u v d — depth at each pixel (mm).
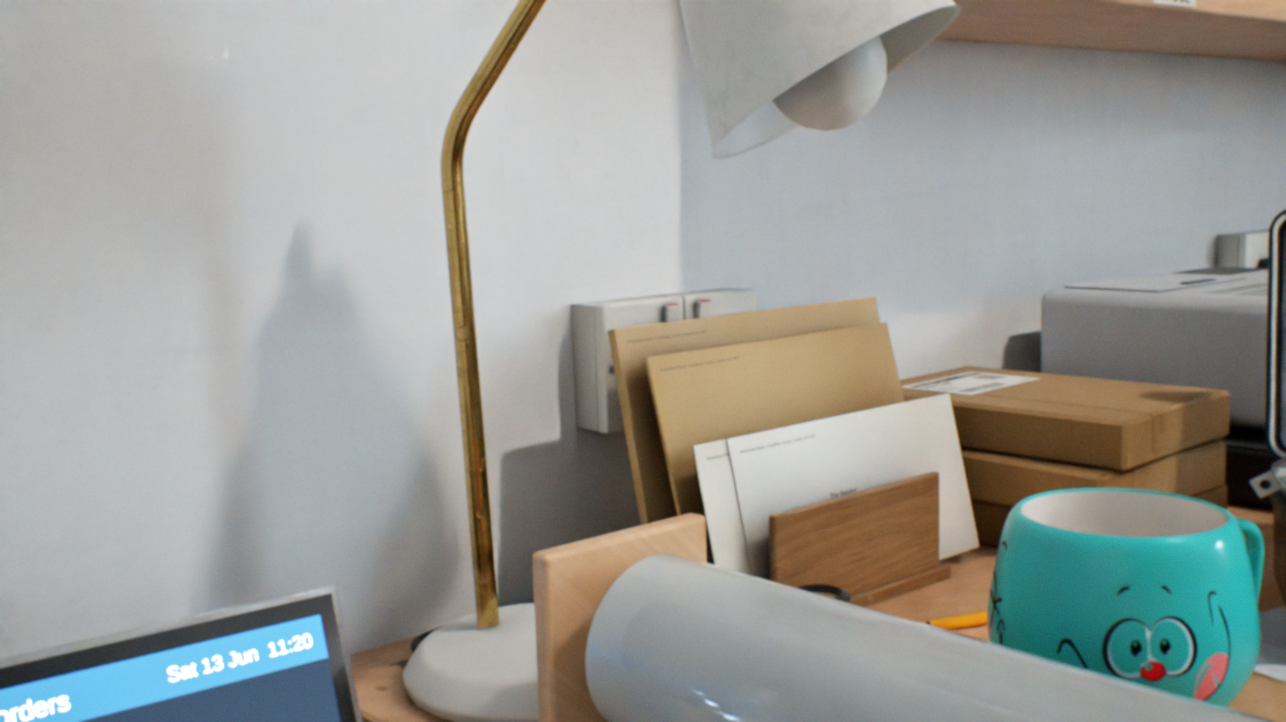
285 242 782
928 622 819
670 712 566
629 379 846
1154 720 432
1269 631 804
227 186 757
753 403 885
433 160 842
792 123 735
